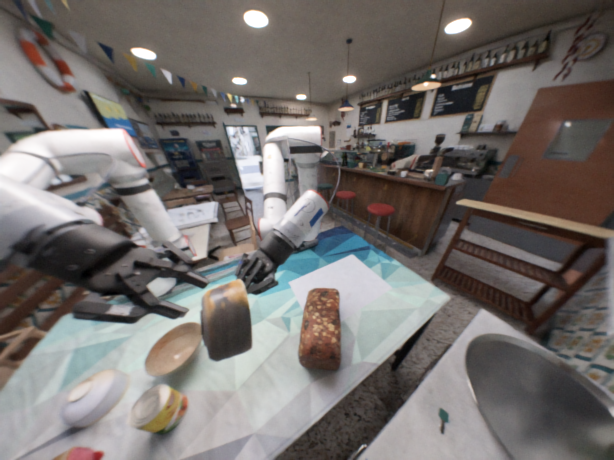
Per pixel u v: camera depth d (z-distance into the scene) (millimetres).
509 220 1202
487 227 2569
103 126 2188
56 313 1080
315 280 764
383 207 1932
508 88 2339
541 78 2049
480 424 348
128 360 483
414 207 2076
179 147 4280
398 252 2328
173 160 4336
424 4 1654
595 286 1078
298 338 538
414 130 3755
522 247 2267
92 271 181
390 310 617
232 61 2768
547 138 1806
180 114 4307
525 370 426
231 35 2087
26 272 1009
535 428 332
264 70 3188
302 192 759
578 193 1723
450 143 3218
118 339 539
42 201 170
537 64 2038
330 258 906
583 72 1760
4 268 149
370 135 4914
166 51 2319
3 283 886
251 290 303
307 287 729
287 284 748
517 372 423
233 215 3746
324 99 5555
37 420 359
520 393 386
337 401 400
